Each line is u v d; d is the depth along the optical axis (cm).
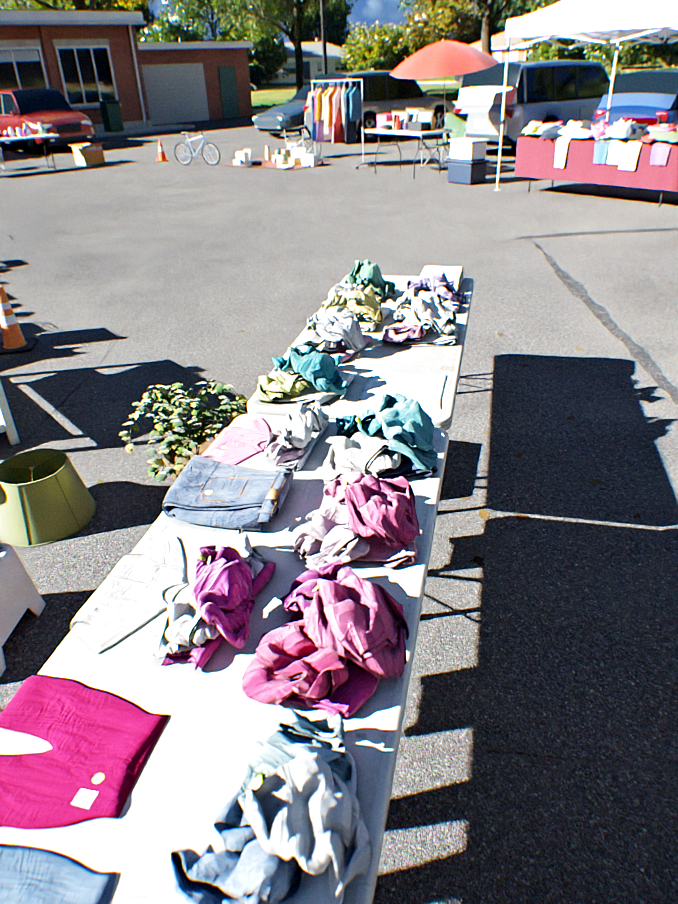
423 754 183.4
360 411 234.4
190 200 1040.7
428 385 251.1
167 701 128.3
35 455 292.2
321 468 201.7
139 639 142.9
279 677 122.4
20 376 435.0
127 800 110.7
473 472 310.0
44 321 534.8
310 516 164.0
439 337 287.3
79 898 96.8
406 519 164.6
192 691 130.2
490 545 262.4
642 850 158.3
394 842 162.6
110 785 112.5
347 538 156.2
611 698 196.9
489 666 209.5
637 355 424.8
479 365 420.3
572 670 206.7
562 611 229.2
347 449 199.8
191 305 555.9
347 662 130.8
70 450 344.1
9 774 115.1
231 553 147.3
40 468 297.6
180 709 126.5
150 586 157.1
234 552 147.9
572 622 224.5
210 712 125.7
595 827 163.6
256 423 228.4
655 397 371.1
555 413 358.8
